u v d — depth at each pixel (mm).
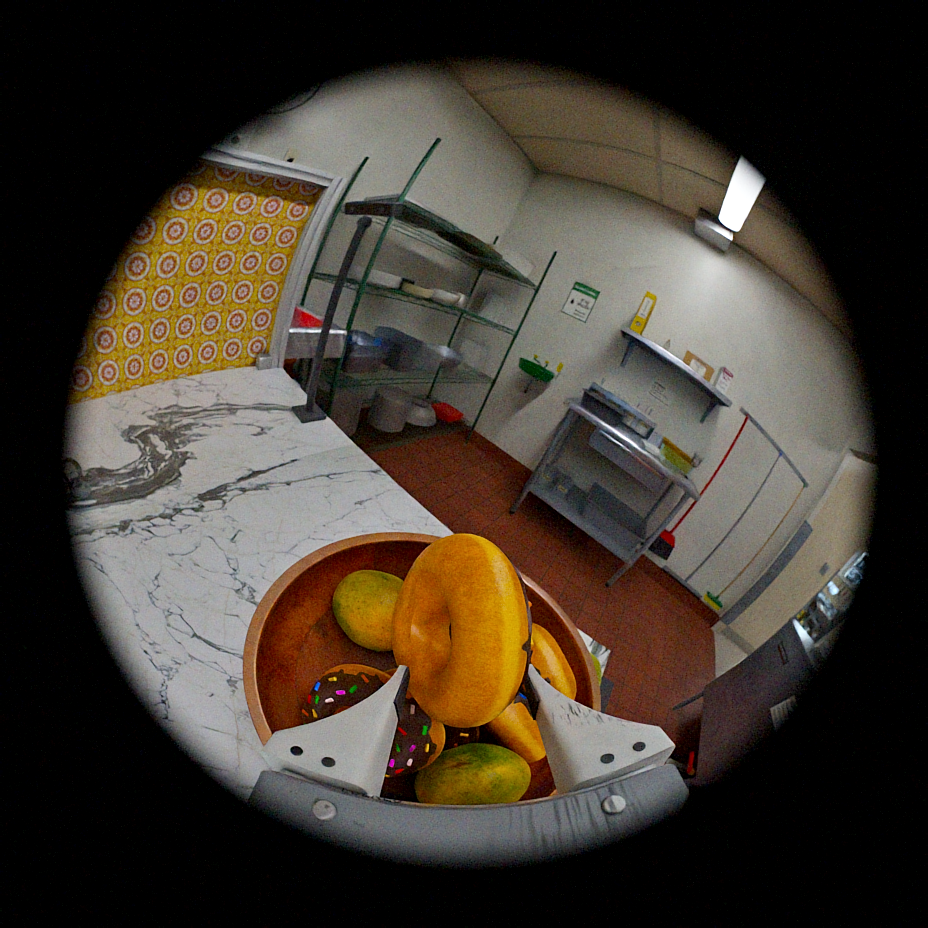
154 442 260
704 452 1624
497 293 2239
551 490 1963
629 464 1484
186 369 422
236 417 427
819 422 866
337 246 1165
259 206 310
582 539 2122
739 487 1473
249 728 101
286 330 607
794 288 715
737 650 1399
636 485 1987
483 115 839
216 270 343
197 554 208
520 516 2066
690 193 803
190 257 257
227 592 203
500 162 1332
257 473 358
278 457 407
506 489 2301
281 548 288
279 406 520
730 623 1537
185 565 186
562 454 2282
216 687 113
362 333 1465
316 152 580
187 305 329
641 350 1743
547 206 1730
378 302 1679
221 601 190
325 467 442
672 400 1696
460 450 2536
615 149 805
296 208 394
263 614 146
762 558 1348
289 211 386
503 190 1612
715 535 1640
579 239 1714
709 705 636
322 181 359
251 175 225
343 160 722
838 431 728
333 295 414
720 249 1048
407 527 415
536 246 1925
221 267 350
